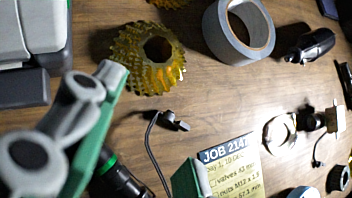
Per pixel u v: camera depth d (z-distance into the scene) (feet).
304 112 1.287
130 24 0.903
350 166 1.543
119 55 0.847
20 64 0.518
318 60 1.434
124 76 0.296
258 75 1.148
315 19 1.508
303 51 1.129
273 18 1.265
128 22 0.900
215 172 0.976
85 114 0.176
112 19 0.875
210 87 1.019
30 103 0.550
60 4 0.405
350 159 1.547
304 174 1.246
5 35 0.394
